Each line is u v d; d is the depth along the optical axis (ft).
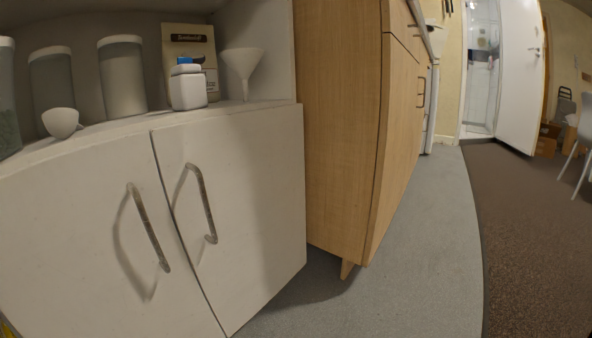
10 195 0.315
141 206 0.661
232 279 1.258
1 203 0.276
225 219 1.144
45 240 0.430
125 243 0.709
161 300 0.856
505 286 1.461
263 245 1.461
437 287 1.755
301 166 1.675
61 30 0.876
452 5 4.924
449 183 3.929
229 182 1.127
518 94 4.978
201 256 1.041
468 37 7.923
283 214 1.593
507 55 5.309
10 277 0.251
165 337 0.869
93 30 1.099
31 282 0.342
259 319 1.647
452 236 2.445
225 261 1.188
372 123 1.411
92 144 0.583
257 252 1.420
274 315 1.689
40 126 0.928
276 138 1.375
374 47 1.236
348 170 1.643
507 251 1.909
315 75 1.571
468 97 8.926
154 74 1.632
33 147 0.528
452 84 5.965
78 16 0.951
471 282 1.684
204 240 1.046
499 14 5.173
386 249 2.420
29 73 0.754
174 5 1.432
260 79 1.662
